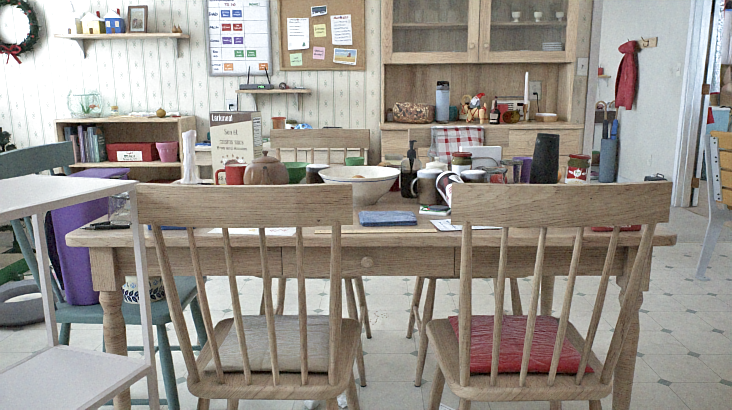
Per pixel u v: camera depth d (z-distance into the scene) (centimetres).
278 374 127.3
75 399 110.9
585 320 272.2
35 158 181.2
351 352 144.0
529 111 378.7
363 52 372.8
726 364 229.1
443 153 238.6
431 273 146.2
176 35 357.1
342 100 380.9
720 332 258.1
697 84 489.7
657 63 544.6
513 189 107.6
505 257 112.6
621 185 107.7
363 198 168.8
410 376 221.7
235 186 108.9
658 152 543.2
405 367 228.7
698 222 457.2
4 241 405.8
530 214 108.4
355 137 241.3
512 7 365.5
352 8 367.8
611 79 652.4
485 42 345.1
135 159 371.3
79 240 140.0
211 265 147.3
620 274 145.4
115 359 126.9
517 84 375.3
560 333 120.1
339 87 379.1
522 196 107.7
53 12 373.2
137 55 377.7
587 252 144.4
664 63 531.3
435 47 371.6
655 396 206.3
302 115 383.5
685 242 400.7
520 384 127.0
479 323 151.7
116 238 139.7
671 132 519.0
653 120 552.9
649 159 560.3
